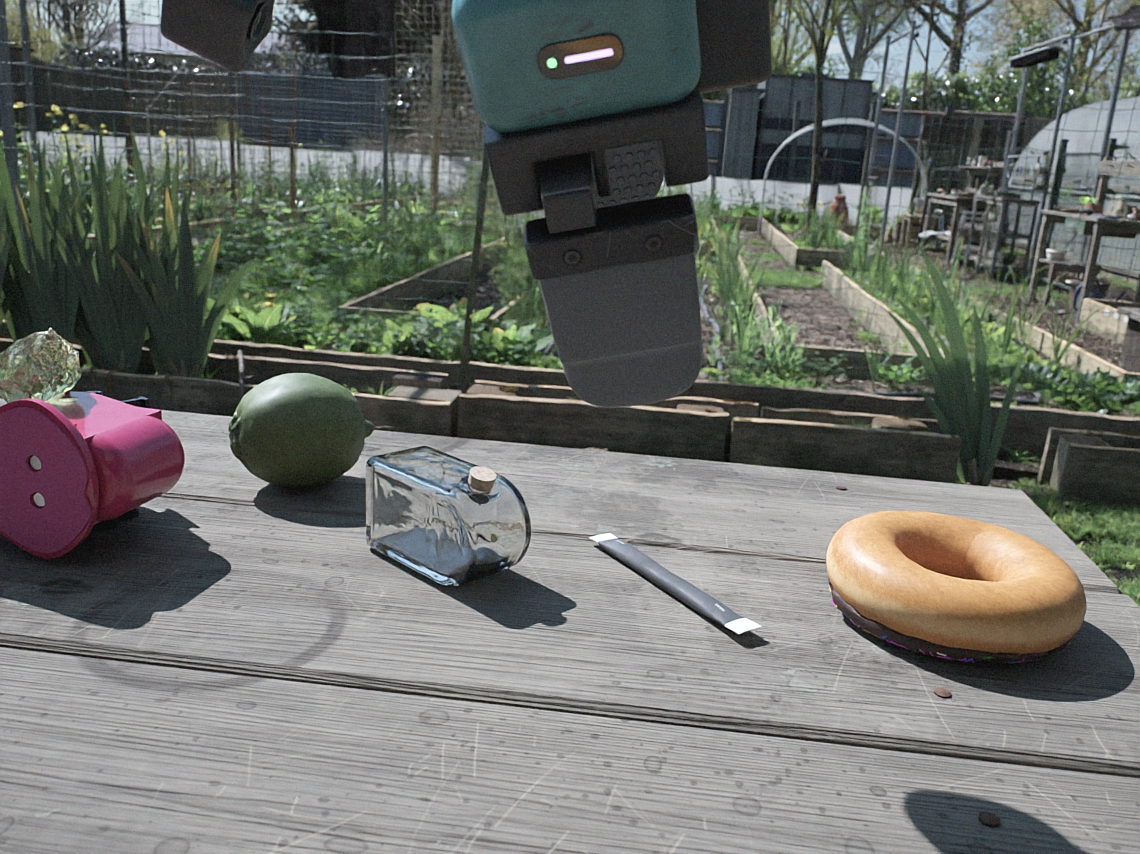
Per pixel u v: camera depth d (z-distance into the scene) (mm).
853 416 3284
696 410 3215
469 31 211
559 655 365
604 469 584
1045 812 293
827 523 520
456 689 340
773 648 381
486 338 3912
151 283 3261
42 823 260
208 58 268
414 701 329
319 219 5959
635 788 292
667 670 359
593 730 320
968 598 368
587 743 312
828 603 424
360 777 288
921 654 384
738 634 381
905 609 374
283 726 311
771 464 3155
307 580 412
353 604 394
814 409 3288
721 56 249
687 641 382
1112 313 6482
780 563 463
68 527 399
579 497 534
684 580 422
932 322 5917
